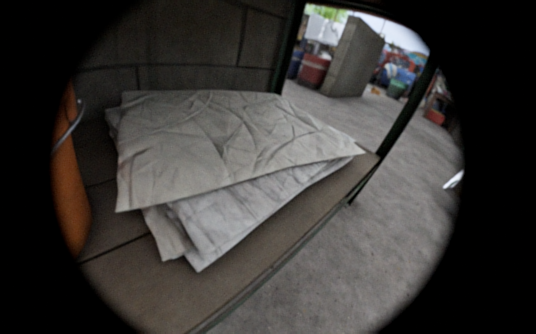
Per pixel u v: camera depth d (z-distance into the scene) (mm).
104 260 191
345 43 1955
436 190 985
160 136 298
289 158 326
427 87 447
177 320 165
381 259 535
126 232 227
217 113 414
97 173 292
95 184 275
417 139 1801
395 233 638
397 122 539
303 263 484
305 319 371
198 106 428
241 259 236
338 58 2073
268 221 294
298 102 1782
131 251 210
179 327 160
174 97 440
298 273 459
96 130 388
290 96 1907
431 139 2016
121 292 170
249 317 357
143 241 224
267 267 235
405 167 1134
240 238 239
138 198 198
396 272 502
